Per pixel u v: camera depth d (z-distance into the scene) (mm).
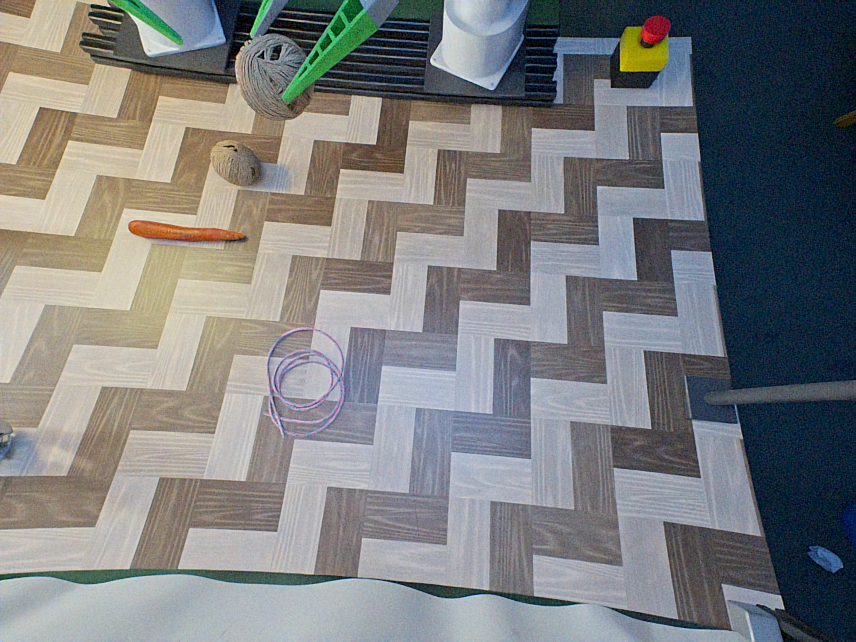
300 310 588
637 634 436
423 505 511
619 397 552
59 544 503
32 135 671
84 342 573
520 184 653
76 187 646
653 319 585
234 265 609
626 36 672
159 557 496
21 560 499
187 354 568
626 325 582
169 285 599
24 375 560
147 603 426
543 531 503
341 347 571
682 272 607
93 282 600
